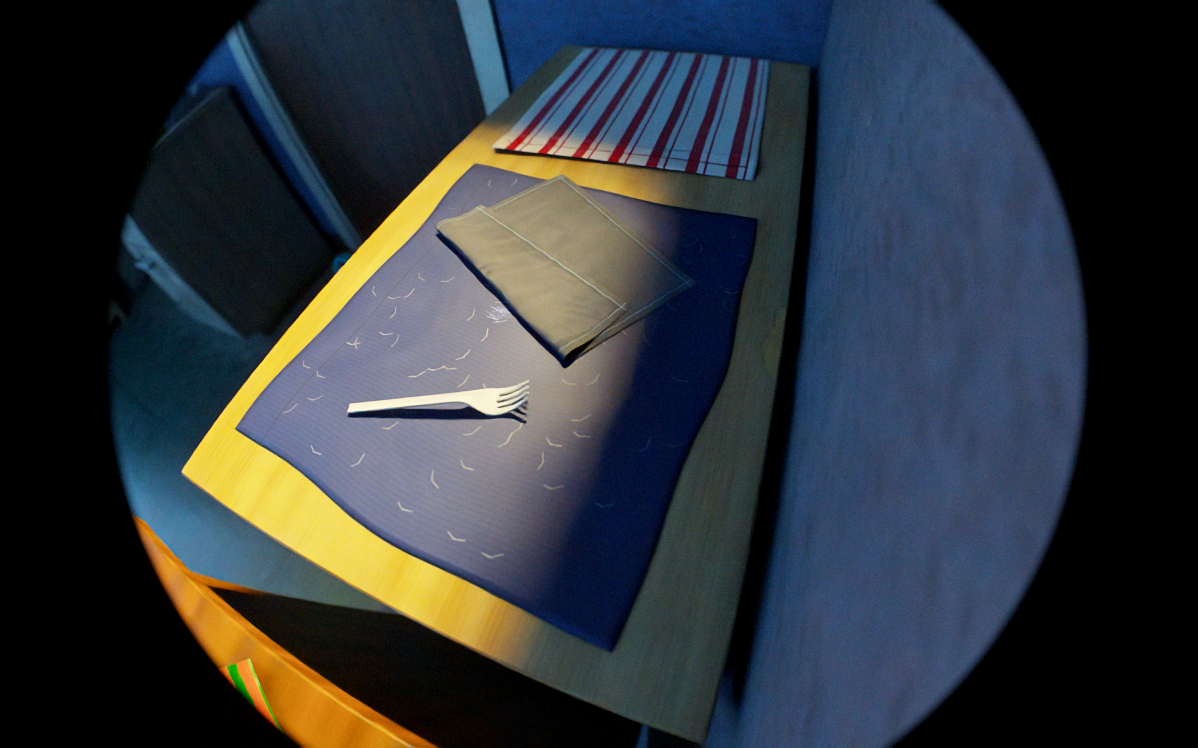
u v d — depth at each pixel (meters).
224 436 0.317
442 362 0.341
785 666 0.169
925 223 0.148
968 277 0.111
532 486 0.278
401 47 0.892
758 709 0.180
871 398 0.166
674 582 0.240
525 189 0.467
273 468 0.298
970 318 0.106
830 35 0.547
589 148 0.503
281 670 0.251
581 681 0.214
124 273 1.631
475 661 0.656
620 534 0.256
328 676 0.319
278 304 1.474
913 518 0.110
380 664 0.424
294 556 1.017
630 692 0.210
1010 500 0.073
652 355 0.330
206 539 1.046
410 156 1.166
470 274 0.397
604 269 0.386
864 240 0.225
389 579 0.250
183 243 1.098
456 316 0.368
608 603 0.235
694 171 0.461
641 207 0.433
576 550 0.253
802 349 0.326
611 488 0.273
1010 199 0.093
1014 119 0.090
